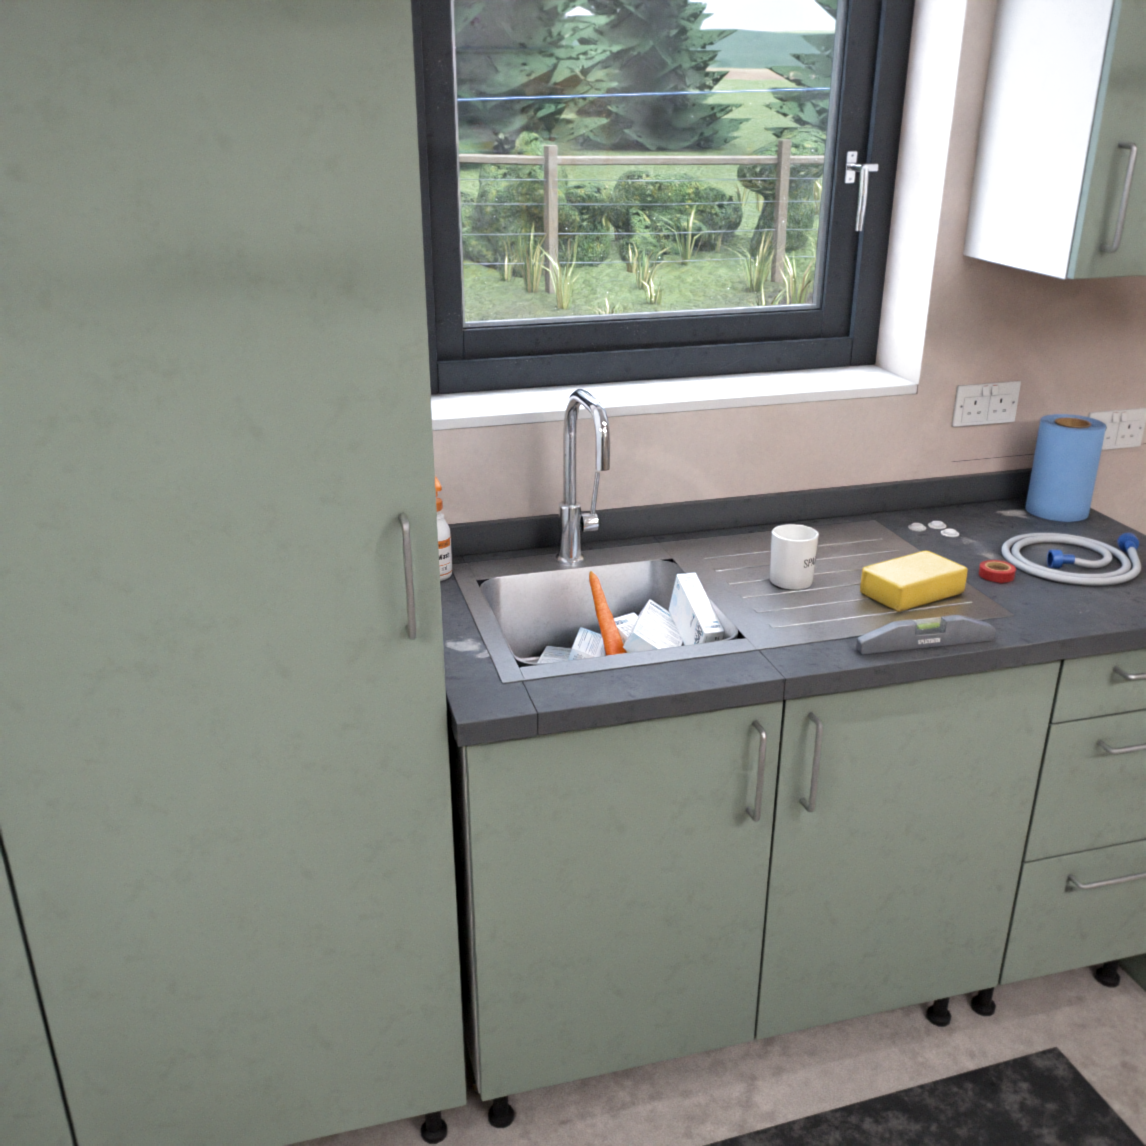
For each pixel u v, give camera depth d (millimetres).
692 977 1914
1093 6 1774
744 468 2224
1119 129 1801
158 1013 1653
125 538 1372
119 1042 1655
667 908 1838
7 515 1325
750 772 1774
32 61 1158
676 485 2198
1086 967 2394
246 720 1509
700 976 1918
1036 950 2126
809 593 1952
